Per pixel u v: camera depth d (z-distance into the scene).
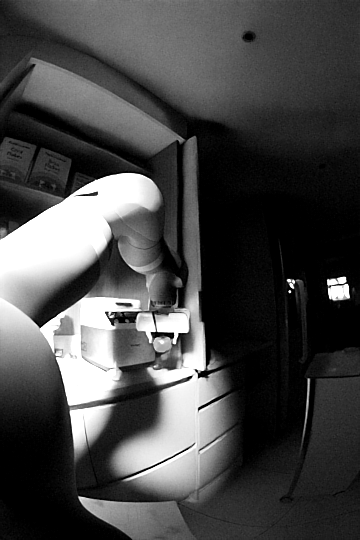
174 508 0.229
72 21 0.526
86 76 0.782
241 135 1.515
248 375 1.402
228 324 1.908
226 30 0.708
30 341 0.131
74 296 0.261
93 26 0.610
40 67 0.599
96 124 1.046
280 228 2.238
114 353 0.807
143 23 0.657
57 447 0.099
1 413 0.073
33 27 0.427
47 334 0.862
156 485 0.602
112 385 0.662
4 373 0.092
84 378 0.702
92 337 0.907
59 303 0.247
